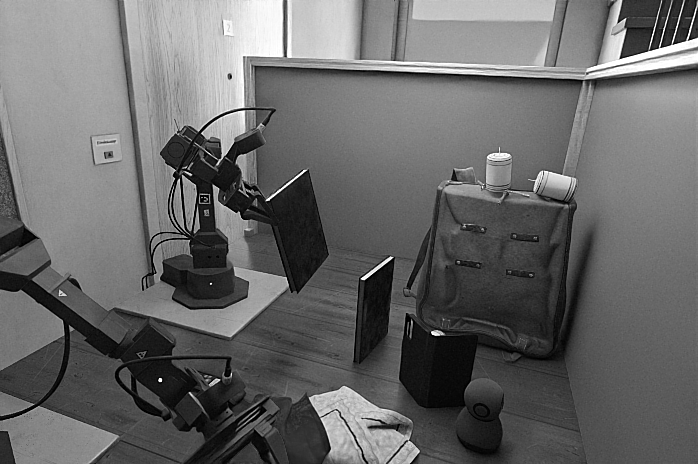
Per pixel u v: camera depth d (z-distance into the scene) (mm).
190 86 1435
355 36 2758
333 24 2420
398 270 1485
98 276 1227
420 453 750
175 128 1402
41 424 755
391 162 1502
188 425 561
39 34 974
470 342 816
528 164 1358
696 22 1190
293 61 1486
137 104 1230
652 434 526
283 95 1560
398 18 2842
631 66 791
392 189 1530
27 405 795
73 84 1067
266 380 911
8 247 545
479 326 1058
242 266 1452
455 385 846
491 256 1001
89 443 721
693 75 577
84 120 1110
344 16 2545
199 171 717
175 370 598
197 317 1112
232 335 1045
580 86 1250
